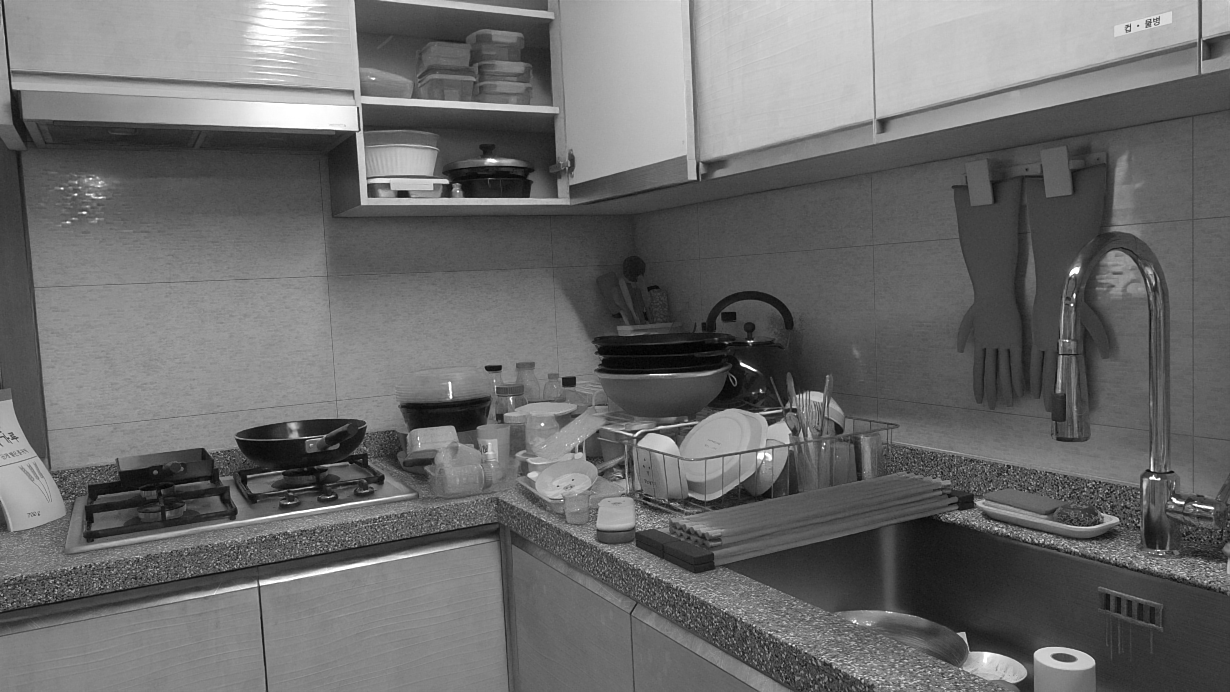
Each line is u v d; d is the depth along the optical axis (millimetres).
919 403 1685
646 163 1798
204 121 1702
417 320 2264
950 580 1464
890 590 1553
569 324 2468
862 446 1642
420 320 2267
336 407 2176
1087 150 1359
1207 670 1120
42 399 1893
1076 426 1104
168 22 1693
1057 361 1118
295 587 1594
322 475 1922
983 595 1409
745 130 1582
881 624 1347
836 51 1373
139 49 1672
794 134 1471
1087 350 1384
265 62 1777
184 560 1487
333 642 1629
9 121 1580
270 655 1578
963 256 1547
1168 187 1260
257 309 2081
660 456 1525
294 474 1896
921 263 1655
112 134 1766
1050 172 1377
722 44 1620
